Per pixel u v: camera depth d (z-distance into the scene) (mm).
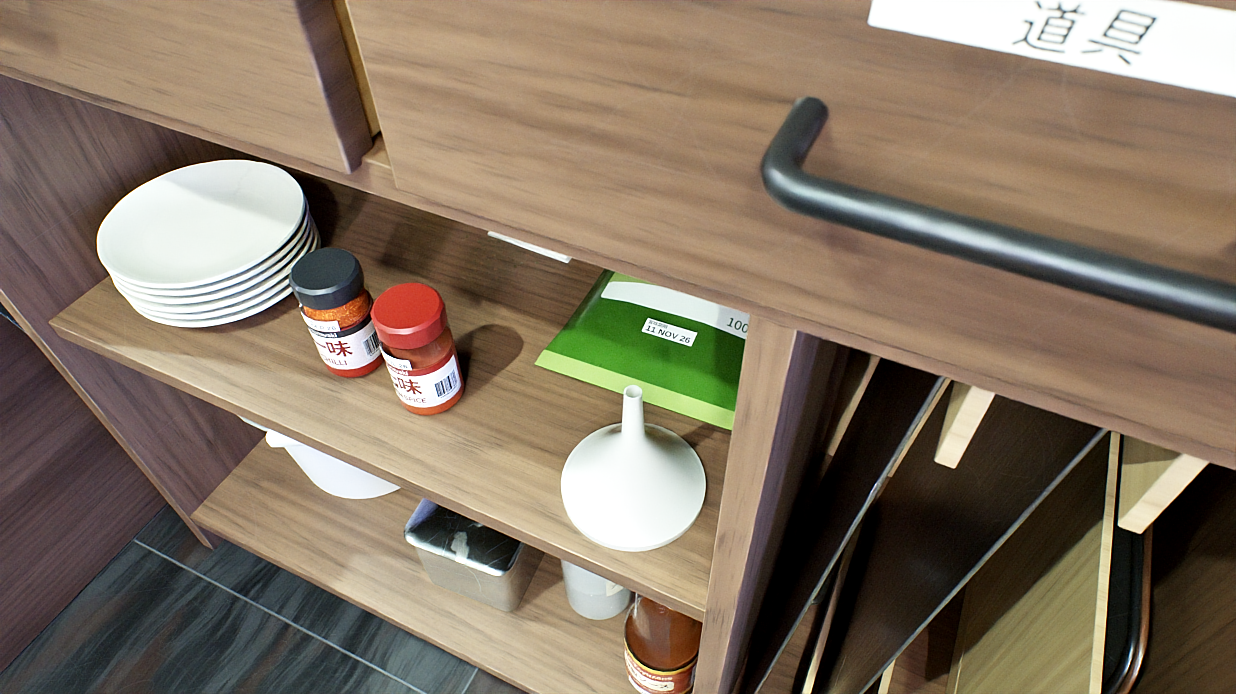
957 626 841
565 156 263
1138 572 498
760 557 520
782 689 799
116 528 925
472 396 615
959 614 850
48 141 626
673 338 604
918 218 178
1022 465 418
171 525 967
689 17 210
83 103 641
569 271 707
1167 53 168
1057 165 195
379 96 282
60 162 639
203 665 856
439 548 743
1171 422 231
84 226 674
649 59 224
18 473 795
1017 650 608
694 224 258
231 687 840
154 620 889
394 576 840
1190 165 182
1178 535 573
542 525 540
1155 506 277
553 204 281
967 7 179
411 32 255
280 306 681
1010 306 228
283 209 679
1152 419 233
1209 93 170
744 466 358
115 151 678
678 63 221
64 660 861
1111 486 535
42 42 352
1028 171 199
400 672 849
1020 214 207
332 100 299
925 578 532
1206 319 163
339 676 847
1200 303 162
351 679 844
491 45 245
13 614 840
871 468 464
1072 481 615
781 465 430
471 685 839
